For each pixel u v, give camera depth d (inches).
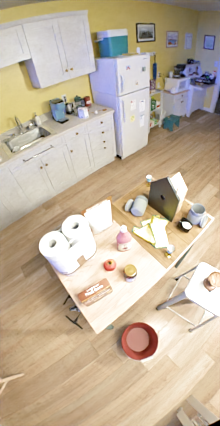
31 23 49.36
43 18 50.17
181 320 52.60
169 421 32.78
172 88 120.34
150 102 114.68
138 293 31.13
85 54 69.97
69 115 89.53
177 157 109.31
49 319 59.05
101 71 78.49
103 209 36.23
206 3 69.17
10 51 52.35
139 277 33.10
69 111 89.10
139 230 39.67
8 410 38.06
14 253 79.84
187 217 39.10
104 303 30.83
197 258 65.98
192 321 51.60
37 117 83.58
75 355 50.10
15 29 47.85
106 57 75.75
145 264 34.63
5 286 69.32
